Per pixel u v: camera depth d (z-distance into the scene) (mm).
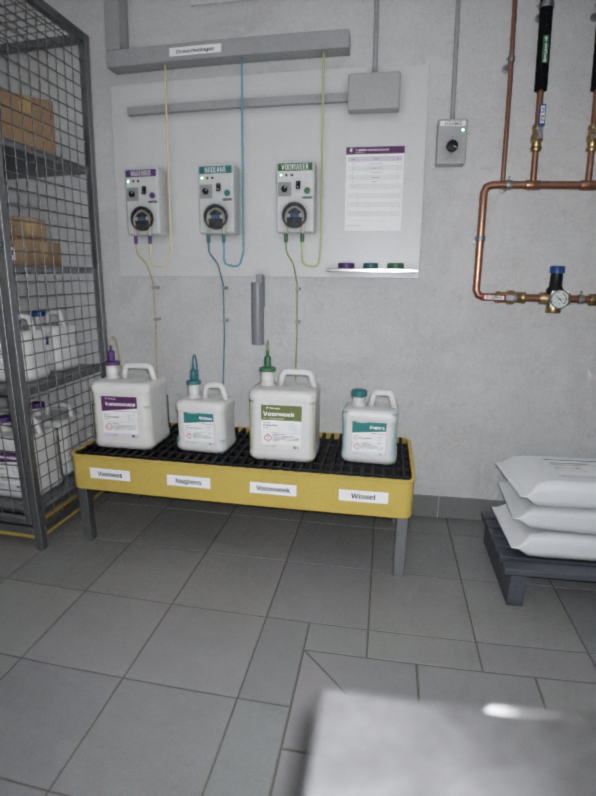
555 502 1424
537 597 1502
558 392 1828
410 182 1729
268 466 1622
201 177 1771
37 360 1778
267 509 2092
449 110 1672
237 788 917
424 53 1643
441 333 1856
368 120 1705
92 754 977
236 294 1964
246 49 1670
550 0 1446
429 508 2022
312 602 1485
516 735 269
